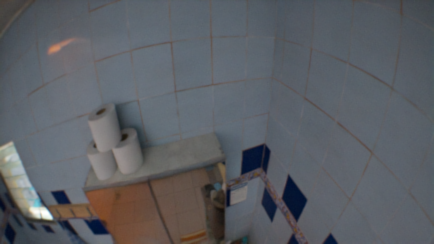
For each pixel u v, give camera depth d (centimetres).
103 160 44.2
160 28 46.9
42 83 32.1
